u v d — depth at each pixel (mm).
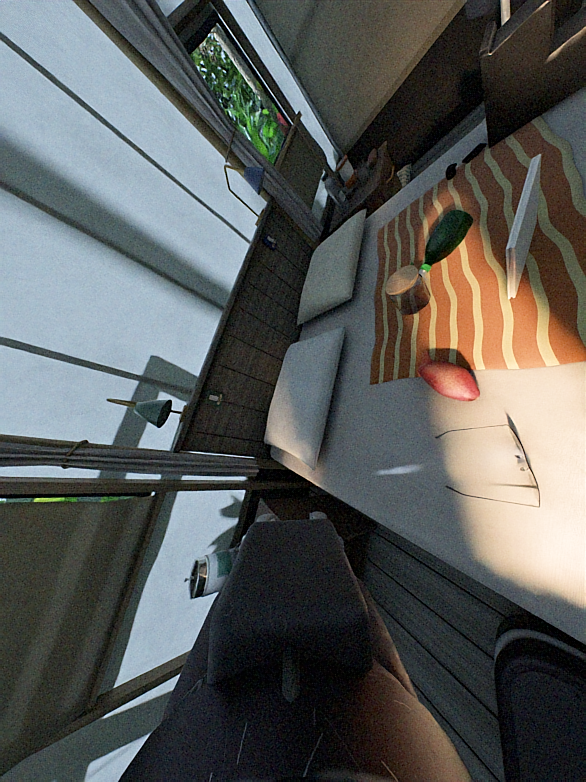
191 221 872
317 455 642
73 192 619
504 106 464
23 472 546
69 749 575
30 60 555
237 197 919
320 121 1472
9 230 536
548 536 271
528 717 354
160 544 758
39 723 492
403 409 511
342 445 633
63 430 599
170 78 686
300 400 700
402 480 456
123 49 635
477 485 351
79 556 559
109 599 609
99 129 663
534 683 363
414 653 678
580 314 313
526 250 380
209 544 890
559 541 262
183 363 841
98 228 659
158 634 743
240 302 922
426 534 386
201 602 852
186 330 857
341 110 1415
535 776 327
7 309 535
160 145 790
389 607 785
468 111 1292
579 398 289
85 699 572
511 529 301
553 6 346
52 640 512
